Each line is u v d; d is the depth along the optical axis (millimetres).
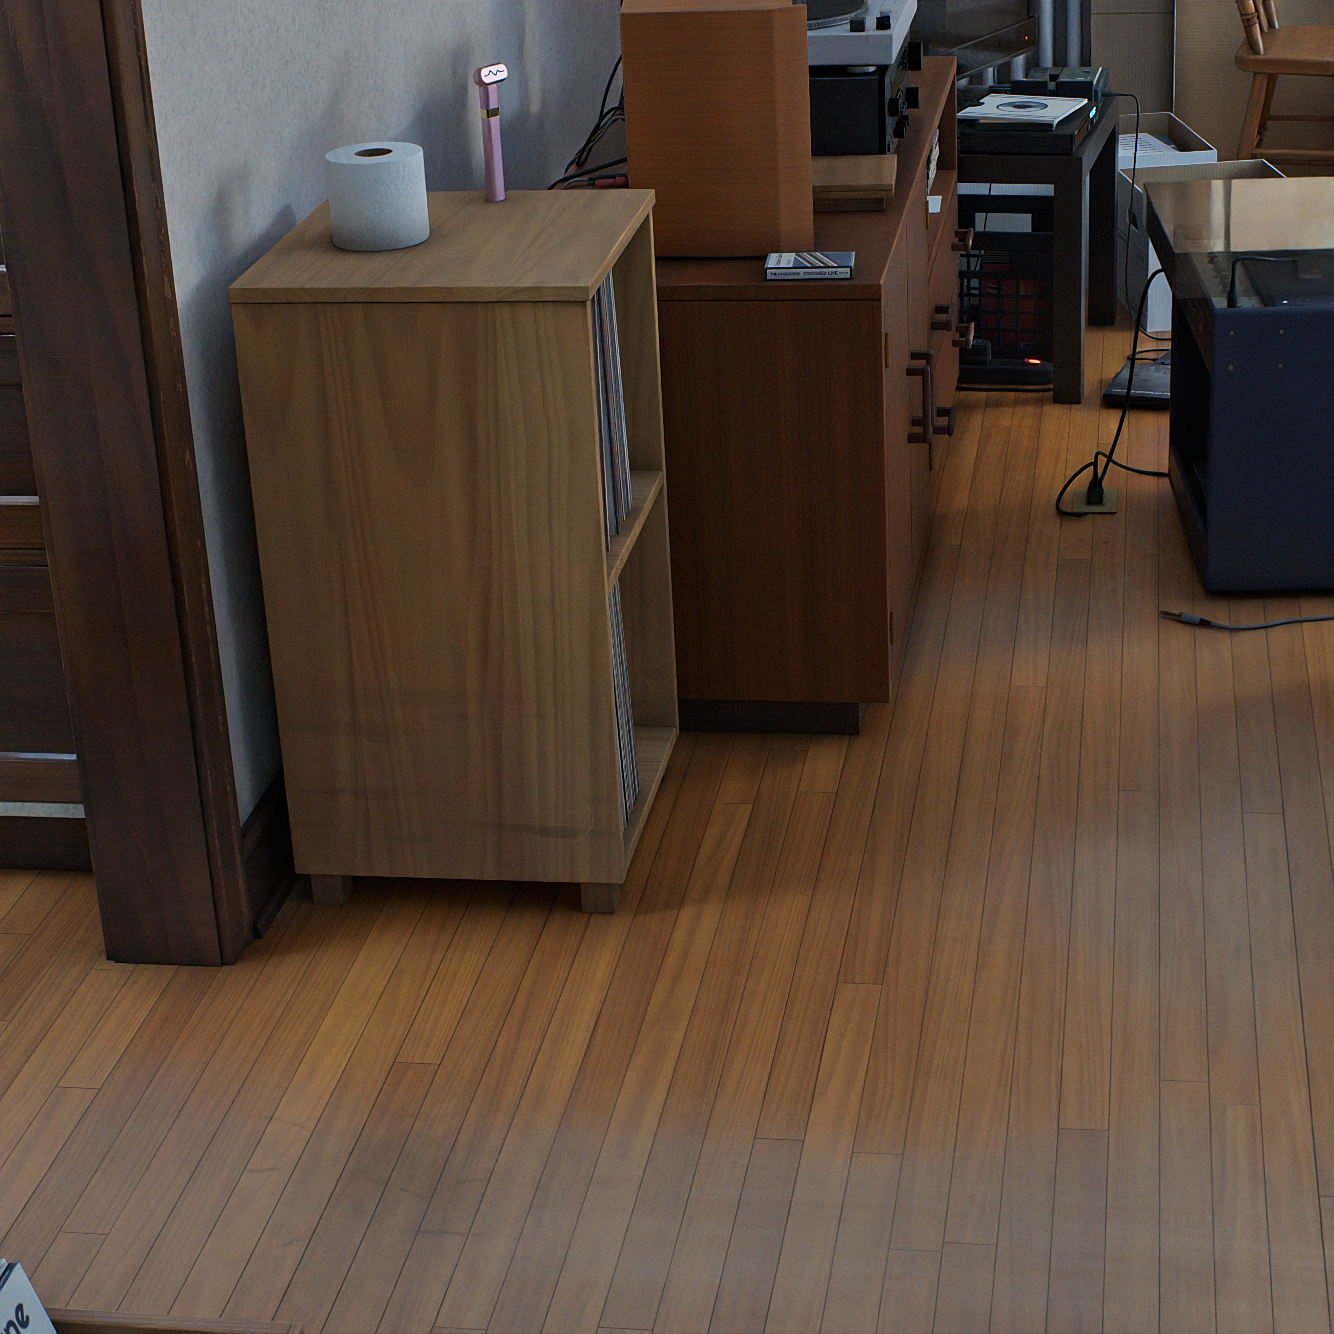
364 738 3231
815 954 3170
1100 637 3981
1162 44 6153
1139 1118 2823
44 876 3445
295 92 3426
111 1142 2875
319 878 3328
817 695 3668
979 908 3252
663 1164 2789
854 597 3604
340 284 3017
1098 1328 2508
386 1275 2637
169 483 2979
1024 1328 2514
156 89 2941
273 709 3388
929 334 4241
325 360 3050
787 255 3508
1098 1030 2986
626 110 3510
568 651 3144
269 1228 2718
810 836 3445
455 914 3301
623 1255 2649
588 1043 3013
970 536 4381
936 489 4590
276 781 3385
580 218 3236
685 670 3683
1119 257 5538
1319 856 3329
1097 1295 2553
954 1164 2764
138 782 3128
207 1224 2729
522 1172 2788
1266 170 5494
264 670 3350
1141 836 3401
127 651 3063
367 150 3170
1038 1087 2887
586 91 5223
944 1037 2989
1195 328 4116
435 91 4106
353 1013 3097
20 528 3217
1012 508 4489
